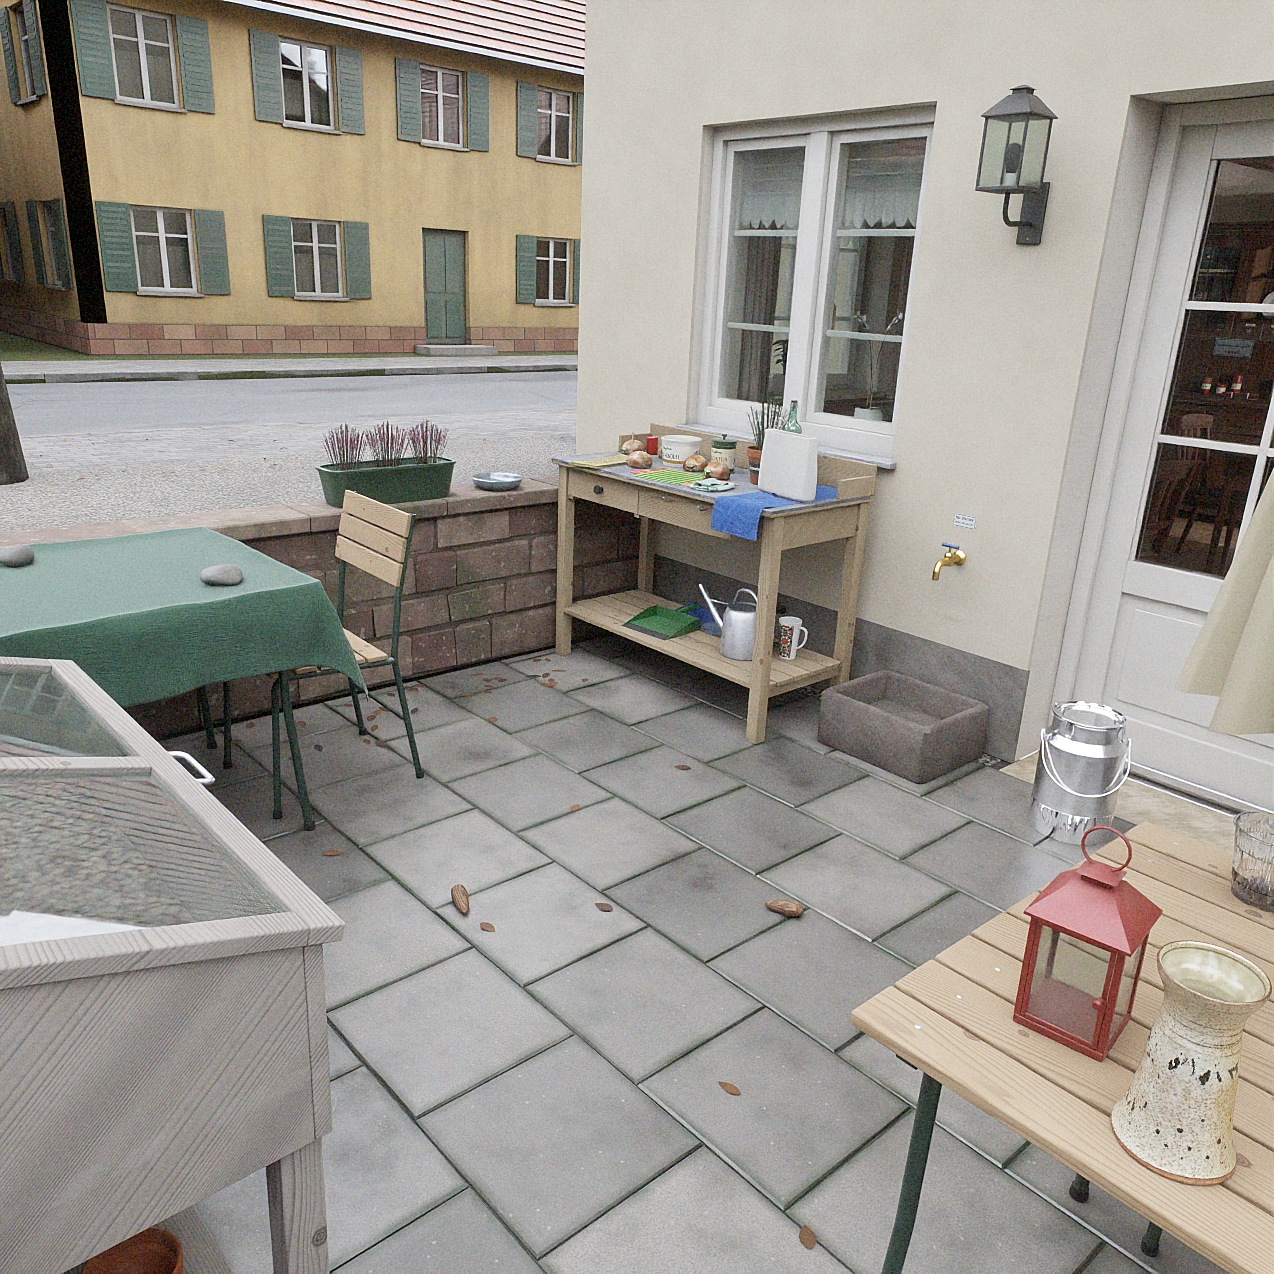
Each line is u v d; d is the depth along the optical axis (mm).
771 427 3971
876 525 4017
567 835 3147
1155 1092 1078
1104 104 3144
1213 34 2908
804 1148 2051
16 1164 1077
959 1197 1961
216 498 7387
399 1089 2151
